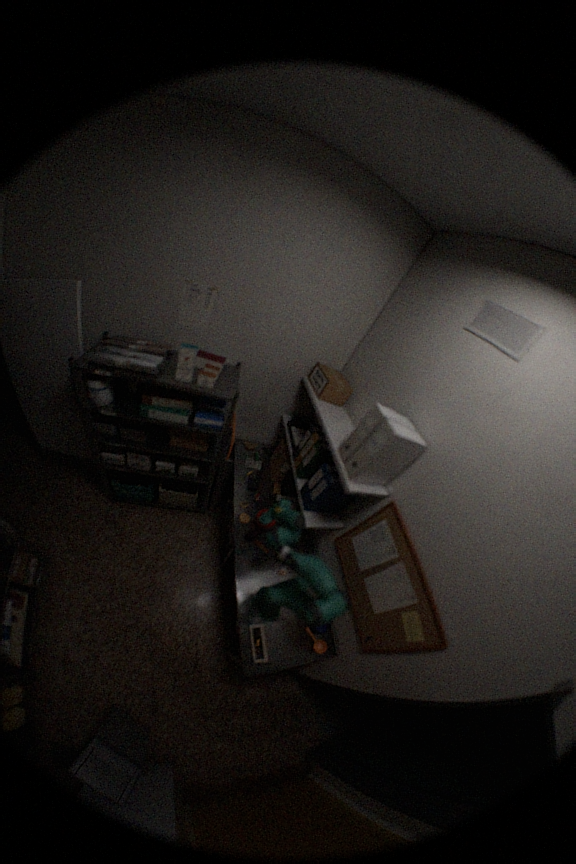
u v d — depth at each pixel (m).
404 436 0.778
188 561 1.841
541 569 0.370
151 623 1.317
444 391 0.835
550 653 0.220
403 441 0.799
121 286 0.830
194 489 2.143
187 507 2.103
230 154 0.396
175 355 1.224
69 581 1.127
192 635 1.415
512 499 0.523
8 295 0.392
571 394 0.336
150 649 1.167
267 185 0.584
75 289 0.627
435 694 0.493
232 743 0.840
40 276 0.506
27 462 1.384
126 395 1.186
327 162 0.480
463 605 0.580
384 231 0.822
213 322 1.191
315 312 1.251
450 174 0.270
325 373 1.380
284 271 1.013
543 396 0.435
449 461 0.785
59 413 1.184
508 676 0.300
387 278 1.079
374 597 0.973
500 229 0.381
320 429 1.388
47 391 1.009
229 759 0.711
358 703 1.415
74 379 0.811
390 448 0.820
